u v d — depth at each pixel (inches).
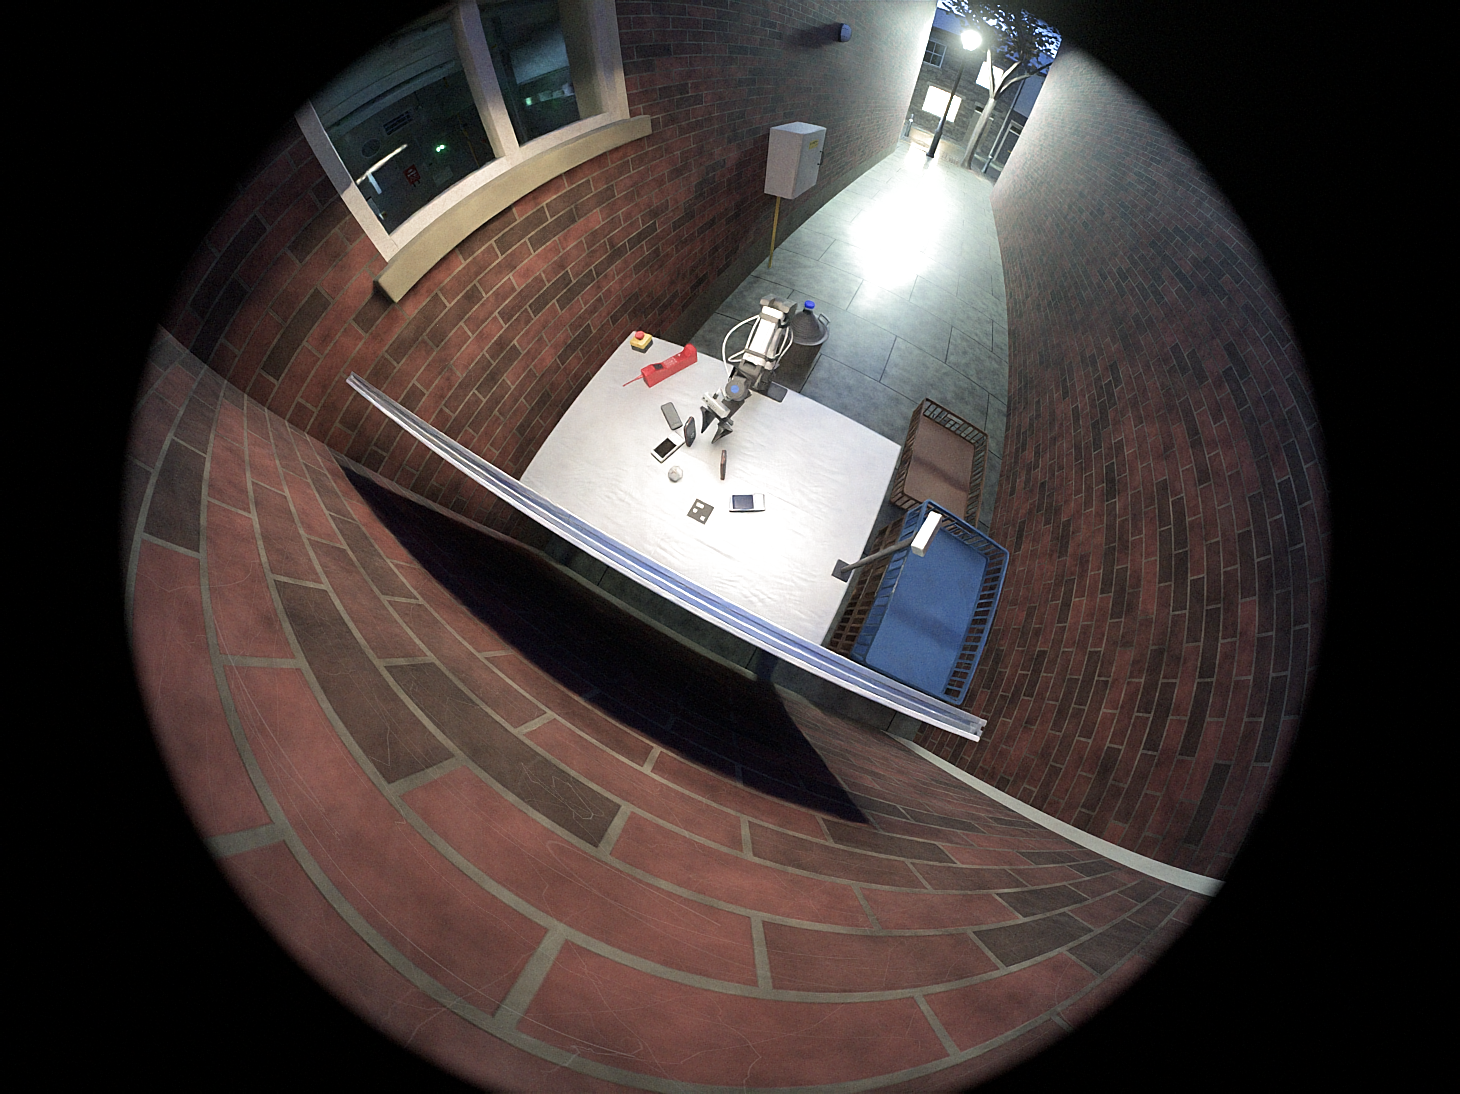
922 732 62.77
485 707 9.51
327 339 13.95
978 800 25.39
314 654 4.65
